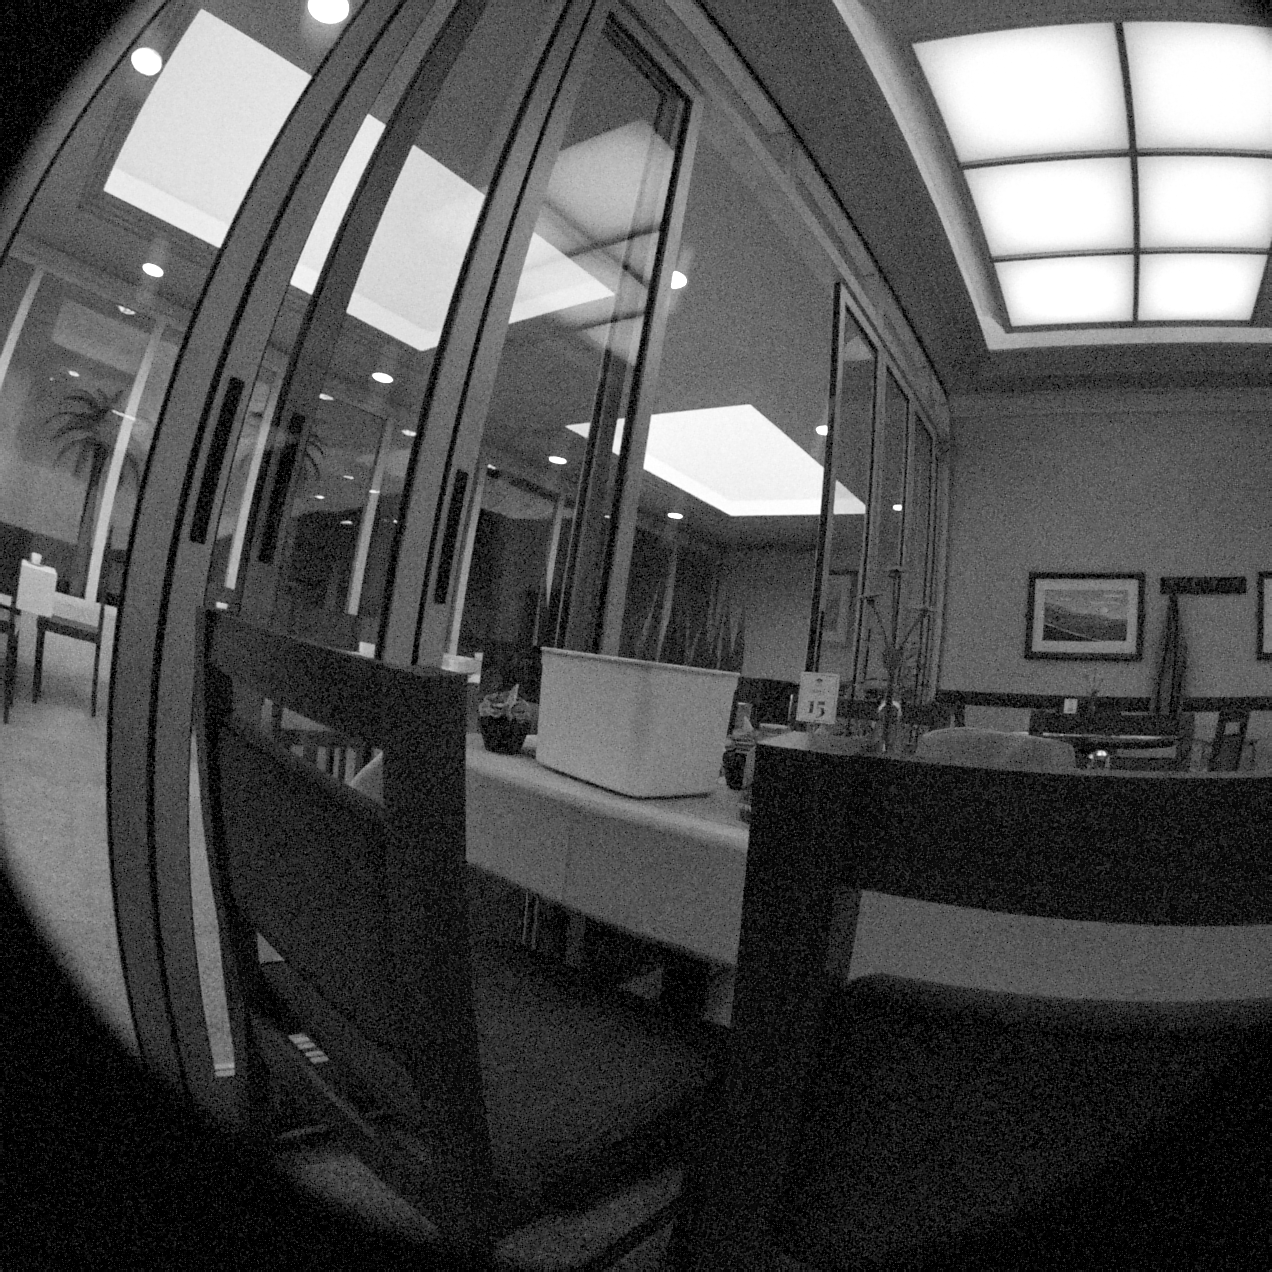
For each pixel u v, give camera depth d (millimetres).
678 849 586
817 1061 214
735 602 10804
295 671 399
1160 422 3695
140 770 608
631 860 610
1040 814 183
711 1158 563
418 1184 313
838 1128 198
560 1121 411
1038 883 176
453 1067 306
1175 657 3254
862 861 214
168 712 656
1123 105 1851
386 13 861
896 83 2289
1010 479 4197
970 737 614
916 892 199
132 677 616
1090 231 2657
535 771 808
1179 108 1736
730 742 894
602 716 769
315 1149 593
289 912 413
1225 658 3162
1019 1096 162
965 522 4302
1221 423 3447
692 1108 547
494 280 1155
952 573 4272
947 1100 177
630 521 1497
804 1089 206
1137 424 3784
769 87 2119
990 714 3916
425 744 324
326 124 819
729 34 1884
